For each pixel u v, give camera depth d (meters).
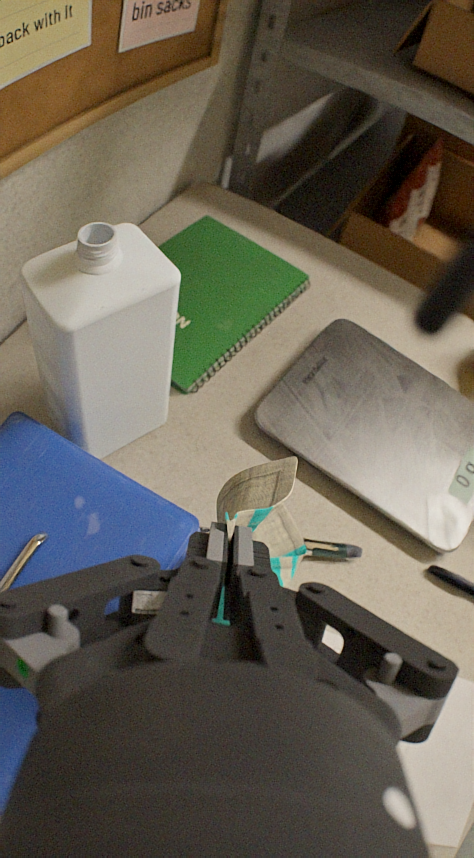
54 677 0.111
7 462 0.382
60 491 0.378
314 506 0.493
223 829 0.053
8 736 0.289
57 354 0.355
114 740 0.070
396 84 0.540
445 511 0.488
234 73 0.630
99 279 0.341
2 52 0.307
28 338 0.539
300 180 1.120
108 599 0.154
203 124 0.651
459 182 0.975
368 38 0.622
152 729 0.071
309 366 0.547
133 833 0.052
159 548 0.369
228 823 0.054
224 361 0.558
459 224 1.046
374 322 0.617
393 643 0.146
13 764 0.280
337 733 0.076
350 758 0.072
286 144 0.933
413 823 0.066
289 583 0.445
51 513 0.369
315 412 0.521
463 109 0.534
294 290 0.606
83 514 0.372
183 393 0.530
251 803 0.058
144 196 0.641
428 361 0.601
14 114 0.365
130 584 0.160
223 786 0.060
